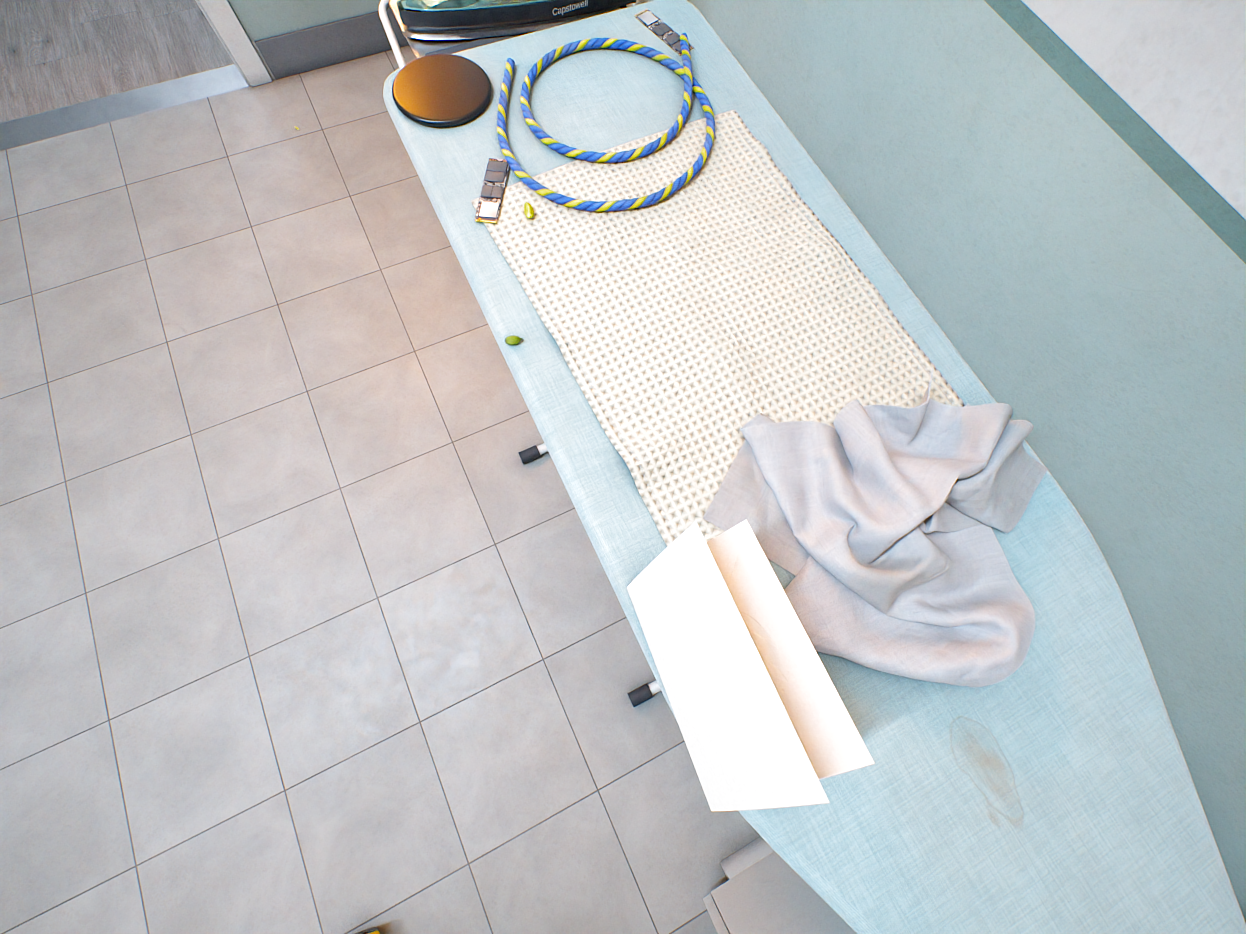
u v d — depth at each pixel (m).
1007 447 0.392
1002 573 0.389
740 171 0.503
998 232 0.453
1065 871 0.332
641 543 0.385
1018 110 0.401
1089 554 0.401
